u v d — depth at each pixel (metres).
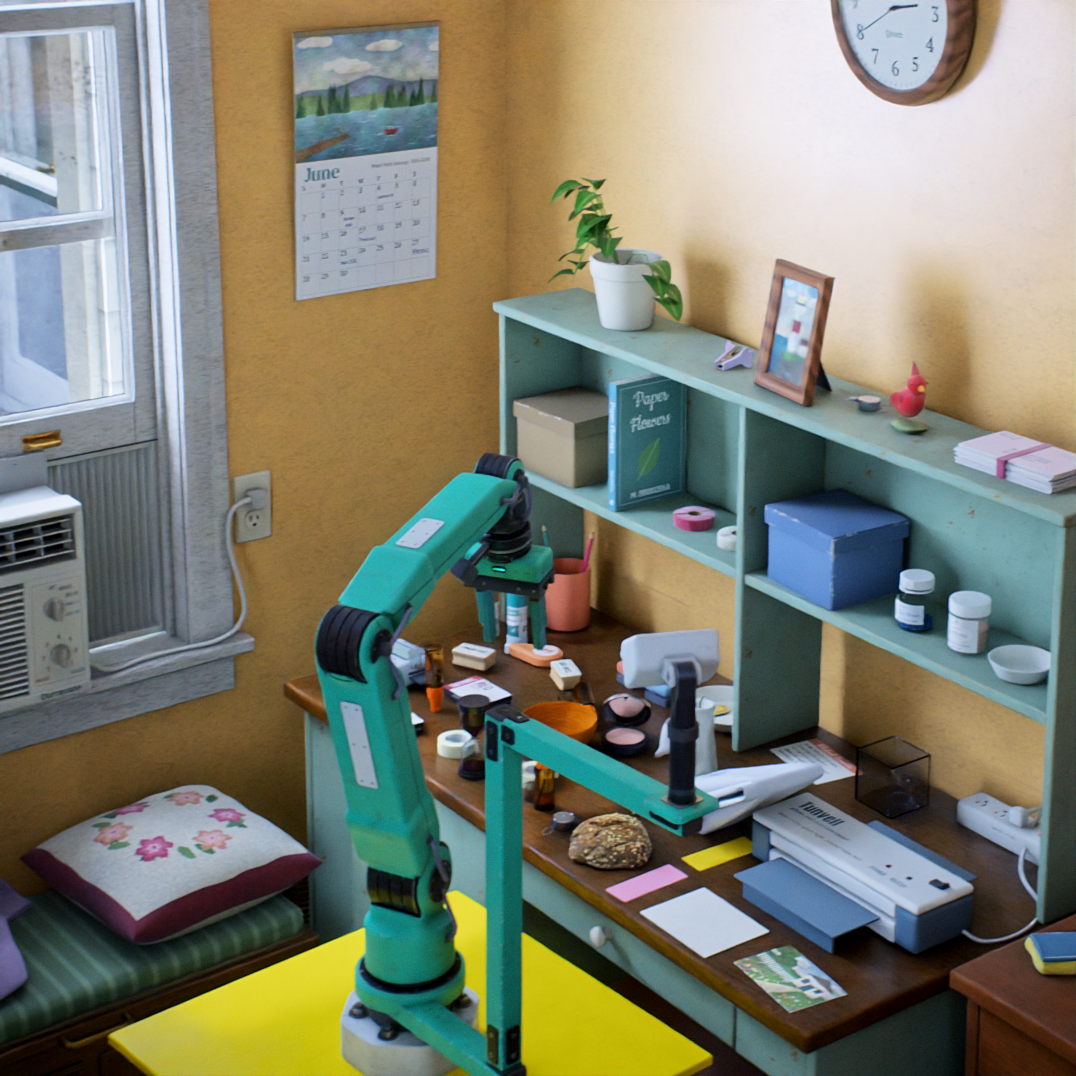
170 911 3.562
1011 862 3.250
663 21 3.747
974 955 3.013
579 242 3.709
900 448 3.176
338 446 4.074
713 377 3.486
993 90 3.198
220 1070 2.877
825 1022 2.857
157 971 3.568
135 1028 2.964
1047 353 3.193
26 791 3.842
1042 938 2.930
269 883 3.685
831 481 3.535
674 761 2.388
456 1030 2.794
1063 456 3.076
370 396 4.094
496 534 2.950
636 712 3.585
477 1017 2.928
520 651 3.875
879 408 3.330
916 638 3.258
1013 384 3.253
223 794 3.864
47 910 3.717
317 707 3.706
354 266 4.008
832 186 3.487
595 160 3.952
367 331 4.060
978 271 3.273
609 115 3.901
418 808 2.786
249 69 3.809
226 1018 2.985
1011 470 3.052
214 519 3.933
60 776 3.874
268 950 3.687
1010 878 3.207
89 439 3.837
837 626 3.331
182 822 3.724
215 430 3.892
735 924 3.069
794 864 3.167
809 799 3.261
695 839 3.294
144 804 3.791
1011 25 3.154
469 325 4.195
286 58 3.847
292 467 4.024
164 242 3.799
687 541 3.609
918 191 3.343
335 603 4.143
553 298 3.915
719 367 3.527
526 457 3.919
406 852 2.789
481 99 4.107
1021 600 3.253
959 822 3.354
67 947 3.612
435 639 3.960
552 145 4.045
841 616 3.329
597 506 3.762
